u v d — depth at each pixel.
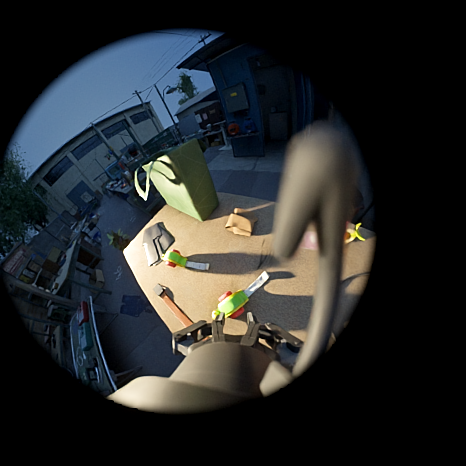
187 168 0.329
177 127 2.439
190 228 0.487
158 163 0.337
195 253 0.393
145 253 0.505
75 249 1.378
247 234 0.332
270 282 0.223
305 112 0.775
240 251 0.322
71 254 1.156
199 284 0.311
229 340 0.070
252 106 1.288
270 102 1.792
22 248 1.301
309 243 0.218
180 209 0.580
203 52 0.706
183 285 0.329
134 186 1.552
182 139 2.709
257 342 0.057
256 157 2.059
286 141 2.045
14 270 0.802
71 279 0.869
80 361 0.353
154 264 0.435
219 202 0.516
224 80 1.126
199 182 0.376
